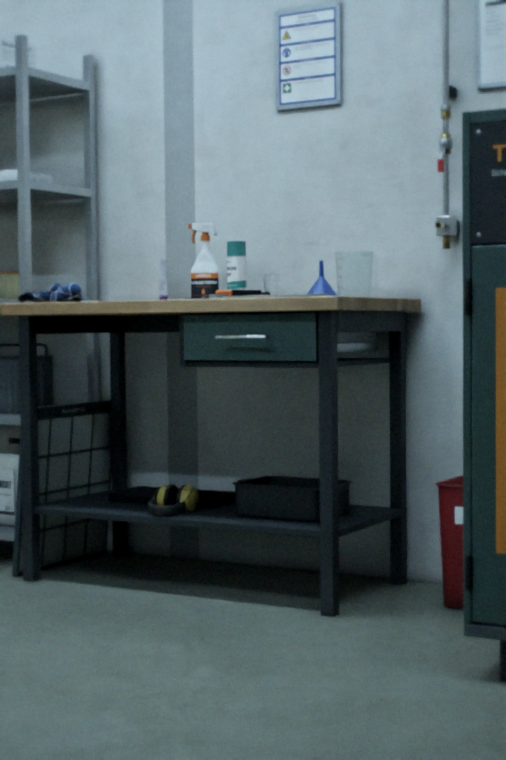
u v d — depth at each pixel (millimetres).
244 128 4295
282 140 4225
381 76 4038
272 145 4244
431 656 3124
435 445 3999
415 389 4025
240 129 4303
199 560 4436
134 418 4572
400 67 4004
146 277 4520
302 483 3990
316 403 4203
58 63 4675
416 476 4036
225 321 3683
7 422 4326
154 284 4504
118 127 4553
